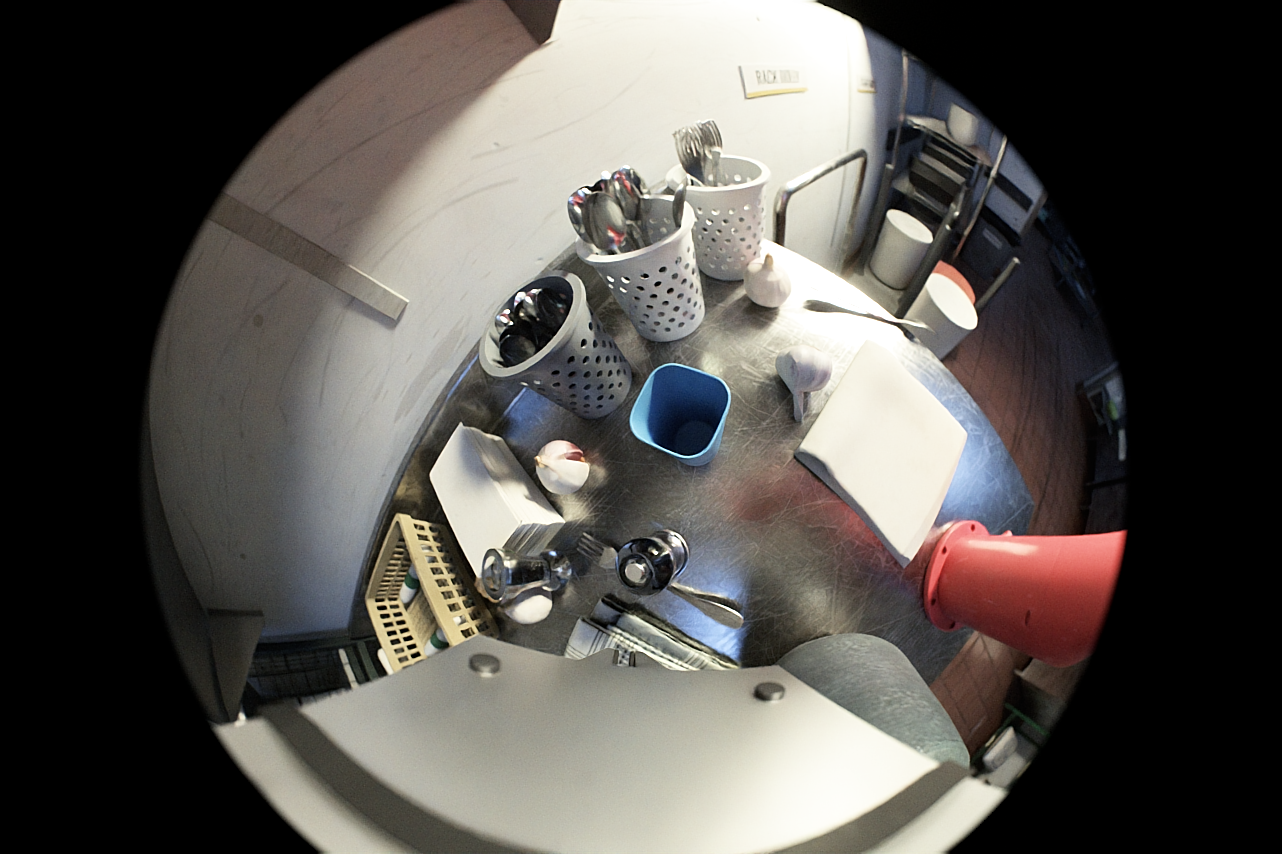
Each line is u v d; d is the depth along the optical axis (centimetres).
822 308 25.1
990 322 59.1
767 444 25.5
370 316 17.8
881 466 20.5
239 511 10.6
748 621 23.2
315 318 12.5
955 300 42.6
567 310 25.7
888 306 77.7
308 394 16.2
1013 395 52.6
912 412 19.6
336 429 21.7
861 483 21.1
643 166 23.1
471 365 28.6
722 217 20.1
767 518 24.4
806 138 24.5
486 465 28.1
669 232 22.7
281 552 19.2
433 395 31.0
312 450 19.7
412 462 30.8
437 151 9.7
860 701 8.3
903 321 20.3
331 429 21.0
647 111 15.4
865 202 58.2
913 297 52.0
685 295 24.1
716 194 17.0
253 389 9.2
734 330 28.5
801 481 23.8
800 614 21.5
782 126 21.1
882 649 11.8
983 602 8.3
